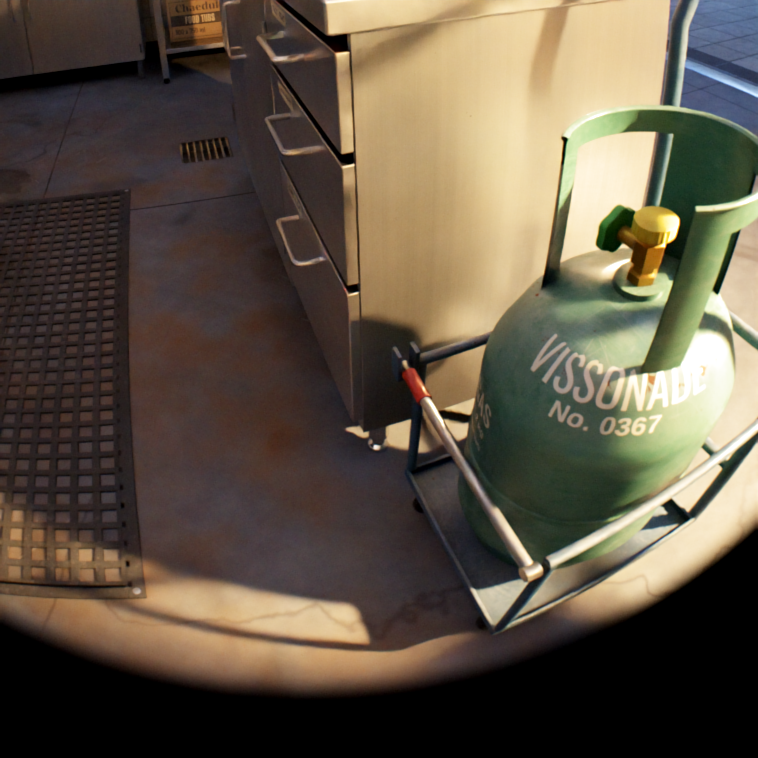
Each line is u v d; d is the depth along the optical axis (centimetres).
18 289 139.0
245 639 50.0
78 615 50.5
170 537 69.8
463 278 78.2
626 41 75.1
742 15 364.3
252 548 68.4
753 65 260.4
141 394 105.1
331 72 67.1
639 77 77.6
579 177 79.1
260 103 131.0
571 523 41.8
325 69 69.7
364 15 63.1
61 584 55.9
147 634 49.2
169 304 136.0
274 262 153.0
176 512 75.5
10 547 61.4
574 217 81.1
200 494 80.0
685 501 60.3
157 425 96.6
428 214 73.3
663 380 38.9
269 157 129.1
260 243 162.4
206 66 335.1
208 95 287.5
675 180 53.6
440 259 76.0
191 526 72.6
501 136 73.1
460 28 67.6
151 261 154.7
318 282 92.9
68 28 298.0
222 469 86.1
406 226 73.0
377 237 72.3
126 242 163.4
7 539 62.7
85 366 111.8
